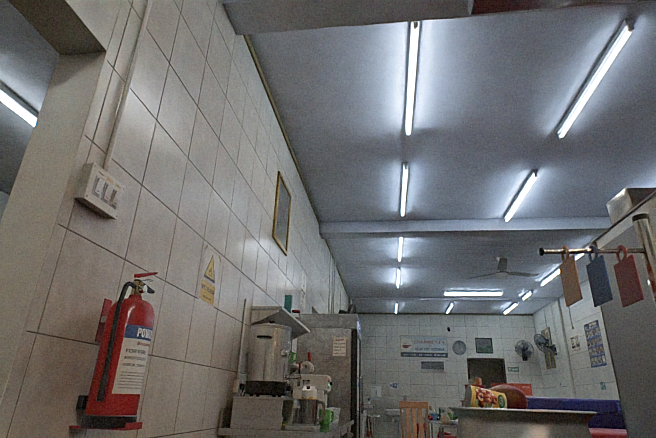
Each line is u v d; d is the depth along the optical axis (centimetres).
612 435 200.0
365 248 704.8
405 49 305.1
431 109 366.5
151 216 173.8
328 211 572.4
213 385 231.7
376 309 1172.6
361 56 312.7
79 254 132.6
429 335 1172.8
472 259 739.7
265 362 252.5
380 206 552.3
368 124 389.3
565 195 506.5
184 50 205.4
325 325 444.7
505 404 123.9
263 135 336.5
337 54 311.7
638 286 75.6
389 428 1097.7
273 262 358.7
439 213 566.5
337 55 312.6
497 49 302.3
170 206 189.2
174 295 191.2
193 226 211.4
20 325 112.2
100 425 122.9
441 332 1171.8
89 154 138.0
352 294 1013.9
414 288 941.0
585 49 299.7
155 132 178.1
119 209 146.3
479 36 292.2
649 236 80.5
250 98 305.5
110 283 147.2
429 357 1151.1
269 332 259.2
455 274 828.7
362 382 422.1
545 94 344.1
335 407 413.3
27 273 117.9
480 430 117.8
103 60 146.2
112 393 126.7
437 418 760.5
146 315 138.9
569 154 424.4
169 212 188.3
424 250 704.3
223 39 256.5
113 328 131.5
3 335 111.7
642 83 328.9
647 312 113.9
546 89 338.7
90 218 137.9
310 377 386.3
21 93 288.9
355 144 420.5
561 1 112.2
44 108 141.1
